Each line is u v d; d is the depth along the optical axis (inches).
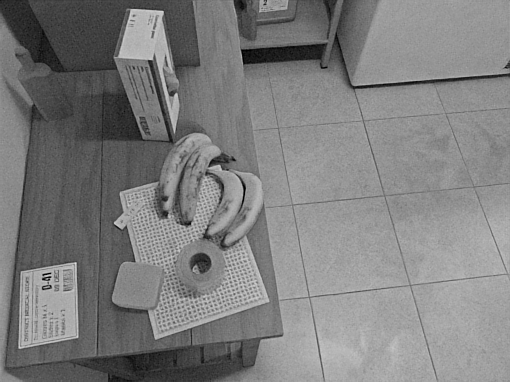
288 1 72.78
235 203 32.01
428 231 67.68
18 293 30.88
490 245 66.94
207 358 52.86
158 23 29.55
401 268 64.99
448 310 62.47
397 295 63.22
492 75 81.69
